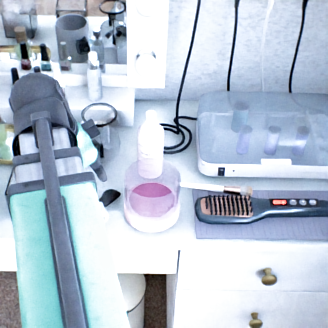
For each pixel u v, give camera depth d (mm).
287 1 1158
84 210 567
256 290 1157
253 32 1211
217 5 1165
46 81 744
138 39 1160
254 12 1176
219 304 1192
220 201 1030
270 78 1300
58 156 631
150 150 1061
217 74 1292
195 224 1038
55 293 497
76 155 634
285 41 1227
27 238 540
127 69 1218
